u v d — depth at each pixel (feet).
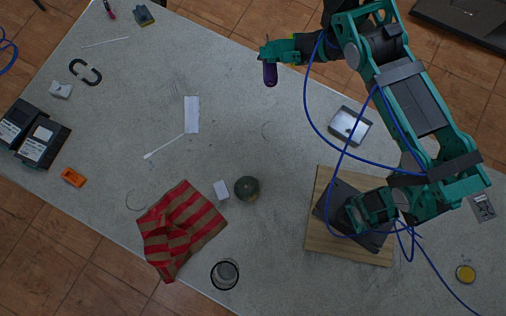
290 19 6.084
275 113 2.910
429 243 2.662
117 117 2.903
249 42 5.976
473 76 5.828
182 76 2.990
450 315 2.543
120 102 2.934
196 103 2.920
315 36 1.719
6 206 5.318
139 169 2.799
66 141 2.854
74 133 2.870
